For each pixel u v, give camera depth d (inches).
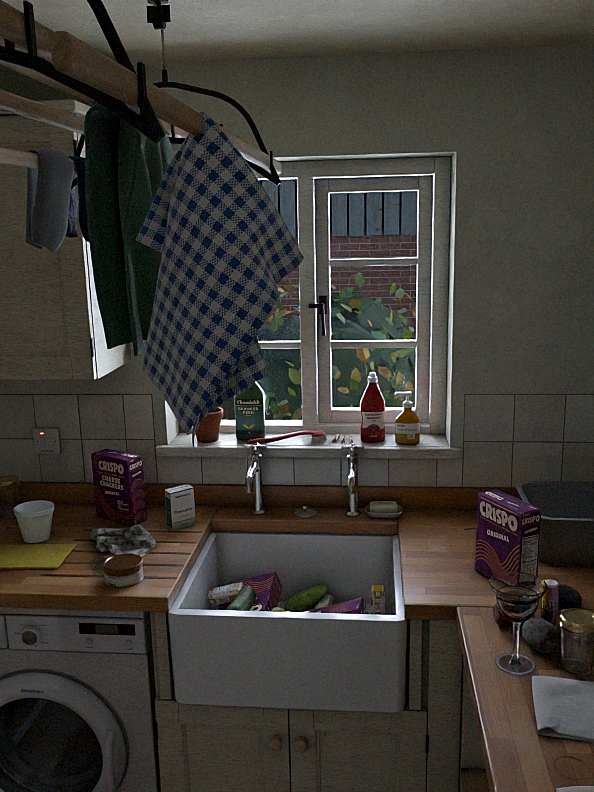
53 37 21.93
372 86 84.94
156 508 97.00
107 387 95.99
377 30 73.77
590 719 54.12
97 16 27.83
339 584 92.53
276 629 73.01
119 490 90.88
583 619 59.46
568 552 77.71
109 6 63.67
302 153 87.29
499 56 82.96
